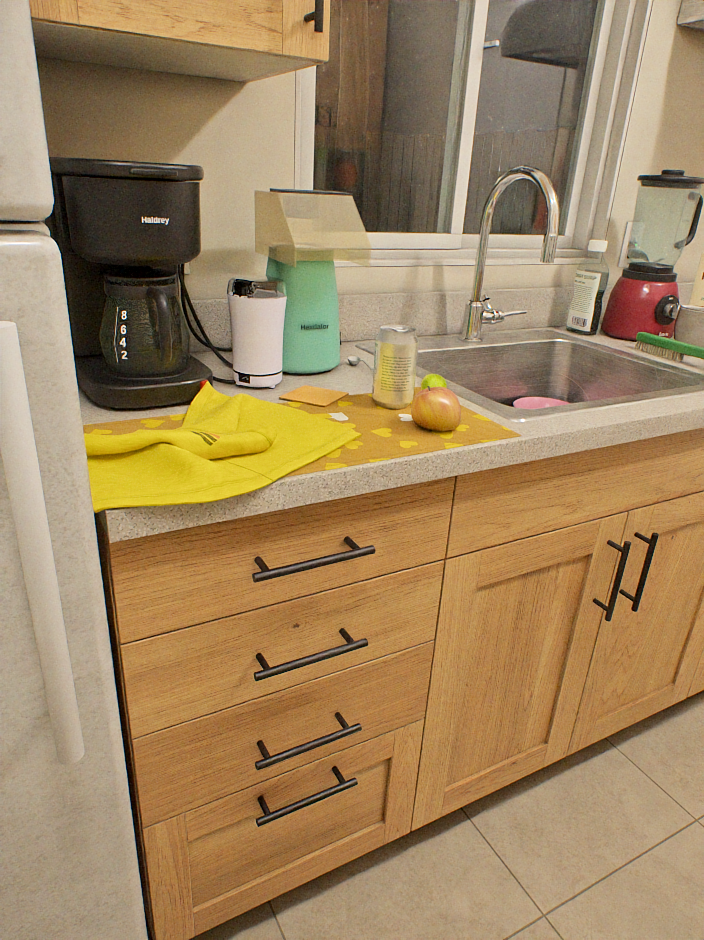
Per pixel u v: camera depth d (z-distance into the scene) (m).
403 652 1.036
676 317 1.500
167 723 0.861
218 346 1.310
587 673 1.343
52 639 0.515
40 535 0.479
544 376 1.599
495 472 0.977
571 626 1.257
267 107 1.200
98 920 0.744
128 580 0.752
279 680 0.929
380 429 0.947
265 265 1.312
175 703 0.855
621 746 1.613
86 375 0.985
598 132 1.659
